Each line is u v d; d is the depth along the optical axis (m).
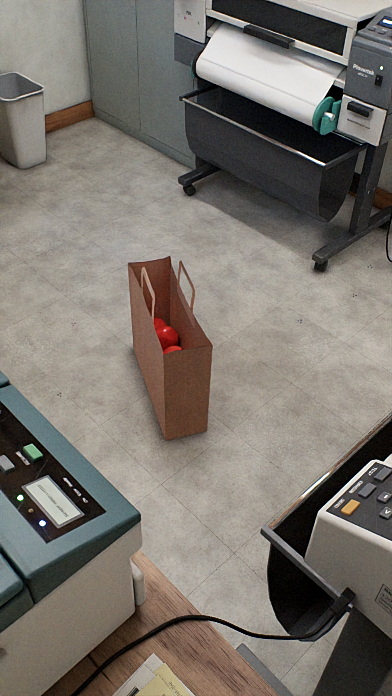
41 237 2.834
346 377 2.268
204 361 1.848
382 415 2.146
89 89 3.614
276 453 2.022
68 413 2.117
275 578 1.287
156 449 2.021
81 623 0.646
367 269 2.726
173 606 0.754
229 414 2.132
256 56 2.436
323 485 1.227
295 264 2.739
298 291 2.608
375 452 1.376
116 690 0.687
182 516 1.852
